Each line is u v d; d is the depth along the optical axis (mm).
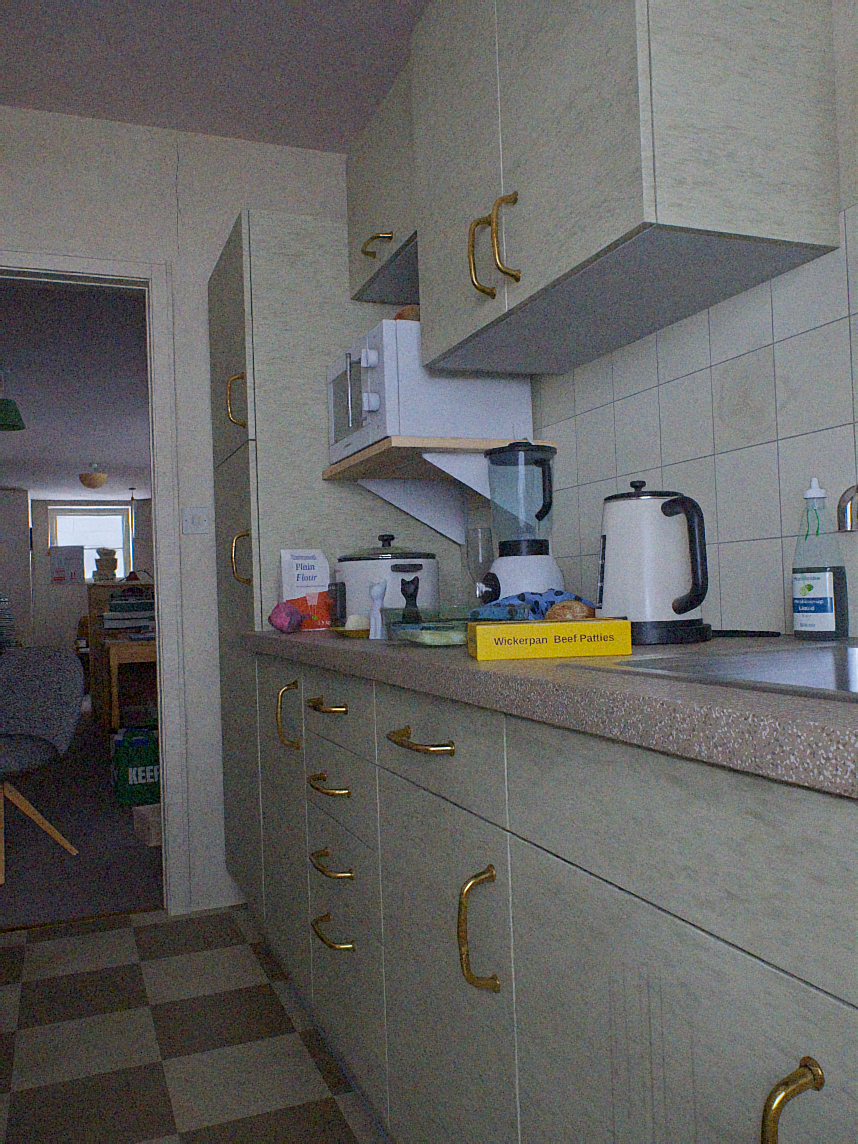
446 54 1781
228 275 2612
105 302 4782
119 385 6630
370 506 2515
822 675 1135
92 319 5061
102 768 5626
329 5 2434
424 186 1903
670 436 1697
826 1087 615
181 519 3021
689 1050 750
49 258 2884
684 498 1307
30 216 2883
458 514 2563
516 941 1036
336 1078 1931
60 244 2912
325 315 2485
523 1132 1032
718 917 713
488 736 1090
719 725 644
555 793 945
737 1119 698
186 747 3005
